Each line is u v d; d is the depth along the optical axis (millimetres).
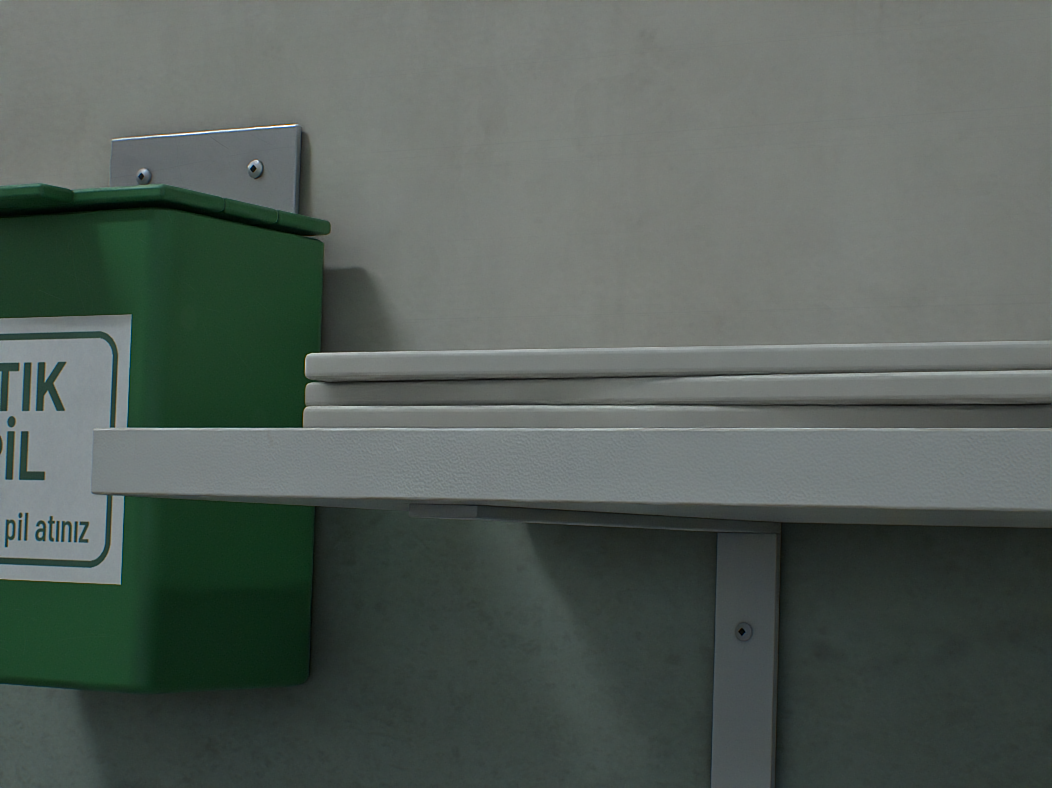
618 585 914
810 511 652
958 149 857
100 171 1060
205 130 1032
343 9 999
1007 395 606
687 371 658
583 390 676
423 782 952
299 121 1007
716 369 653
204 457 702
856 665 863
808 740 870
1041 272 838
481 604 944
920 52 867
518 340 945
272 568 951
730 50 906
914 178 865
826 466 602
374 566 971
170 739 1018
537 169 946
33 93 1084
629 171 925
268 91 1016
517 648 935
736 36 905
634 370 666
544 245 942
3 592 922
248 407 939
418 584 960
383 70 987
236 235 933
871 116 875
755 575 879
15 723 1063
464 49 967
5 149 1090
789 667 876
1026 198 843
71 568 905
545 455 644
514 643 936
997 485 579
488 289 953
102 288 907
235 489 696
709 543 896
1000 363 614
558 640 926
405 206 976
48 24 1082
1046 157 840
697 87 912
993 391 608
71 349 912
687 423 656
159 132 1045
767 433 611
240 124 1022
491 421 686
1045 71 843
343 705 974
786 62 894
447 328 962
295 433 686
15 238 931
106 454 721
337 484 677
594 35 937
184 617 904
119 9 1061
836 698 866
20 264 929
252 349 941
